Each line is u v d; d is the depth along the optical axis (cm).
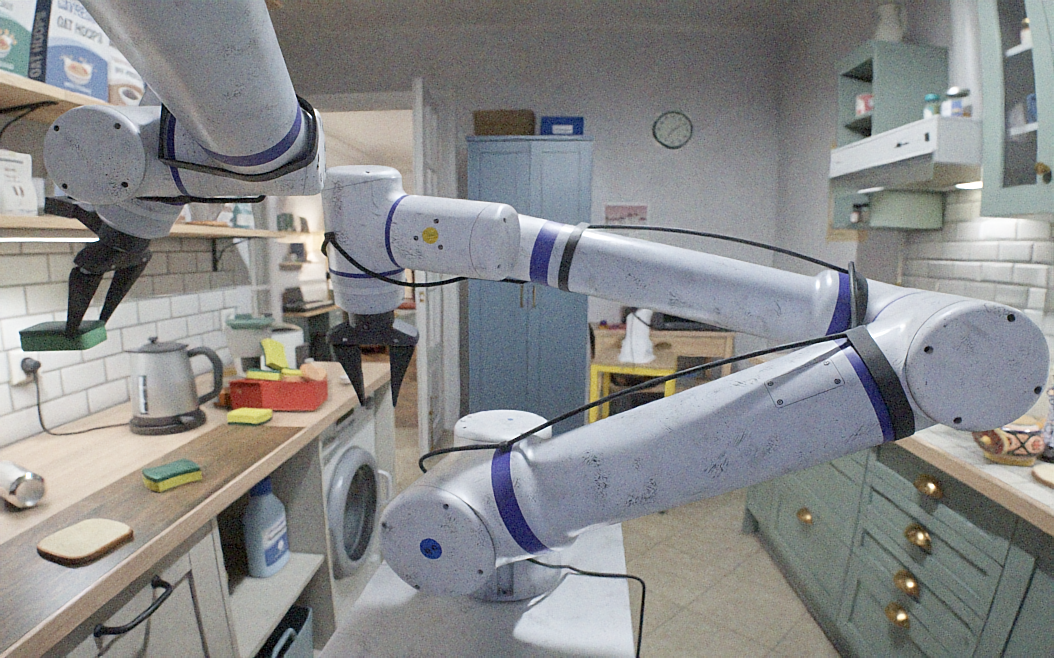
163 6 24.6
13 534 72.0
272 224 368.8
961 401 46.7
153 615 76.7
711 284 68.3
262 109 39.5
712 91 344.1
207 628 89.2
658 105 347.6
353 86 355.9
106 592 64.3
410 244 64.3
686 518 259.3
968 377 46.2
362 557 181.0
